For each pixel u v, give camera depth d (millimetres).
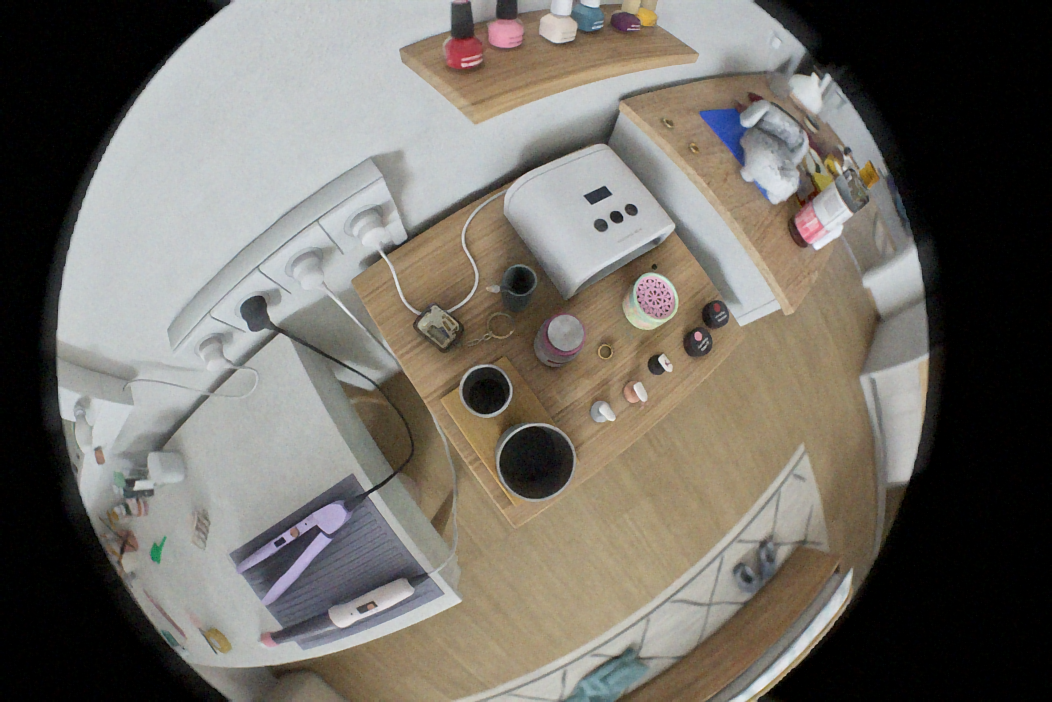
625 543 1175
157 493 466
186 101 141
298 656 421
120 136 91
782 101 546
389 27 216
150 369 355
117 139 89
